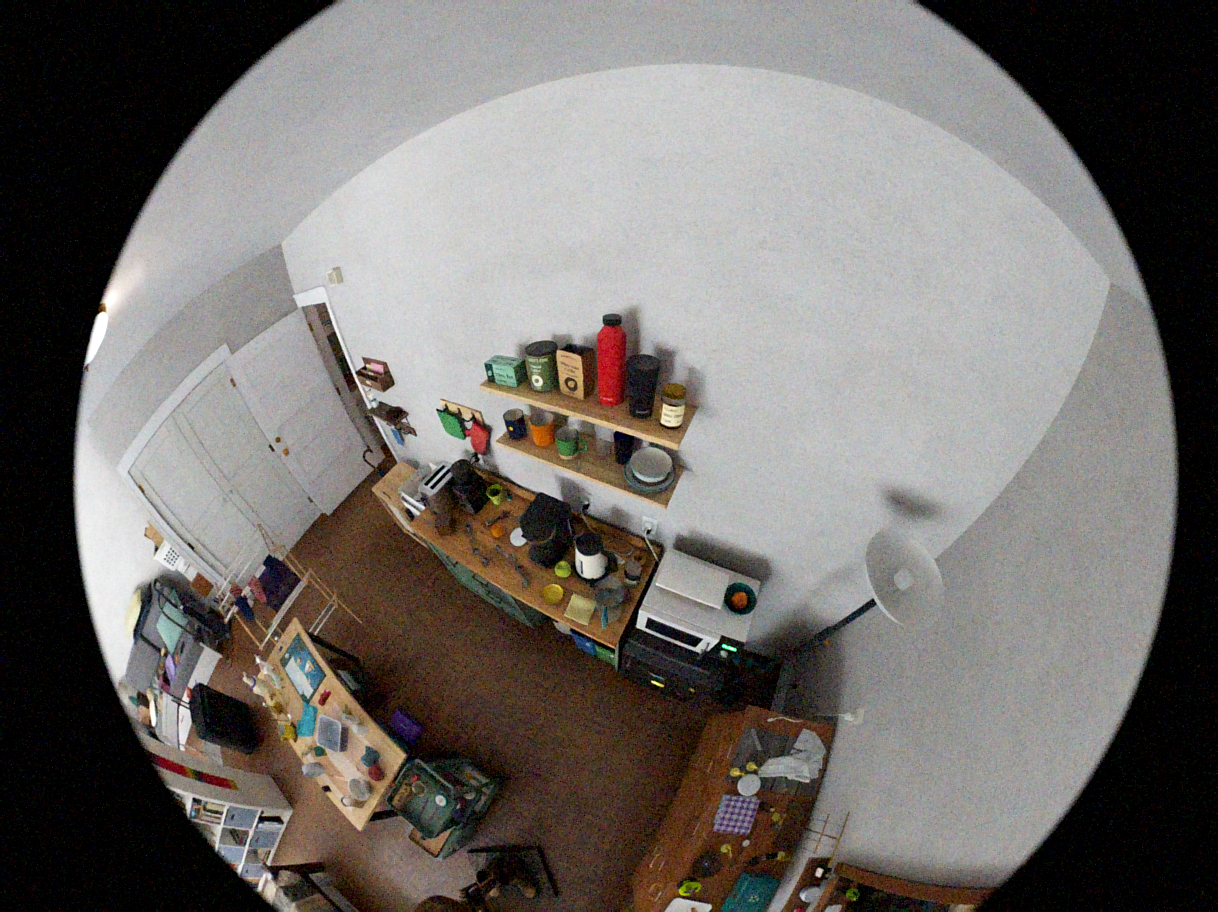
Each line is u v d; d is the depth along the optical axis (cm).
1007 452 51.3
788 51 17.5
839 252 51.1
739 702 179.1
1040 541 36.6
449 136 56.8
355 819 58.1
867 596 117.8
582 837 116.0
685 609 120.1
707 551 145.3
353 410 265.1
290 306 162.2
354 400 279.3
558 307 92.7
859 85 19.0
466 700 172.0
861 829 44.9
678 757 155.4
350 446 272.4
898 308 51.6
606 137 51.3
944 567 79.7
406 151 61.9
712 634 113.1
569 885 89.0
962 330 44.5
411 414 186.5
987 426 52.5
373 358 163.4
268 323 147.3
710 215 58.4
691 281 71.9
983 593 55.1
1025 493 46.3
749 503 114.3
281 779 76.3
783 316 67.8
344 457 268.2
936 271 40.6
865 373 66.1
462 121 52.4
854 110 25.7
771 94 31.3
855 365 66.3
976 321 40.8
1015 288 28.4
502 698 176.7
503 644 203.0
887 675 86.7
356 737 90.3
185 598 105.3
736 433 97.3
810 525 107.7
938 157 22.3
